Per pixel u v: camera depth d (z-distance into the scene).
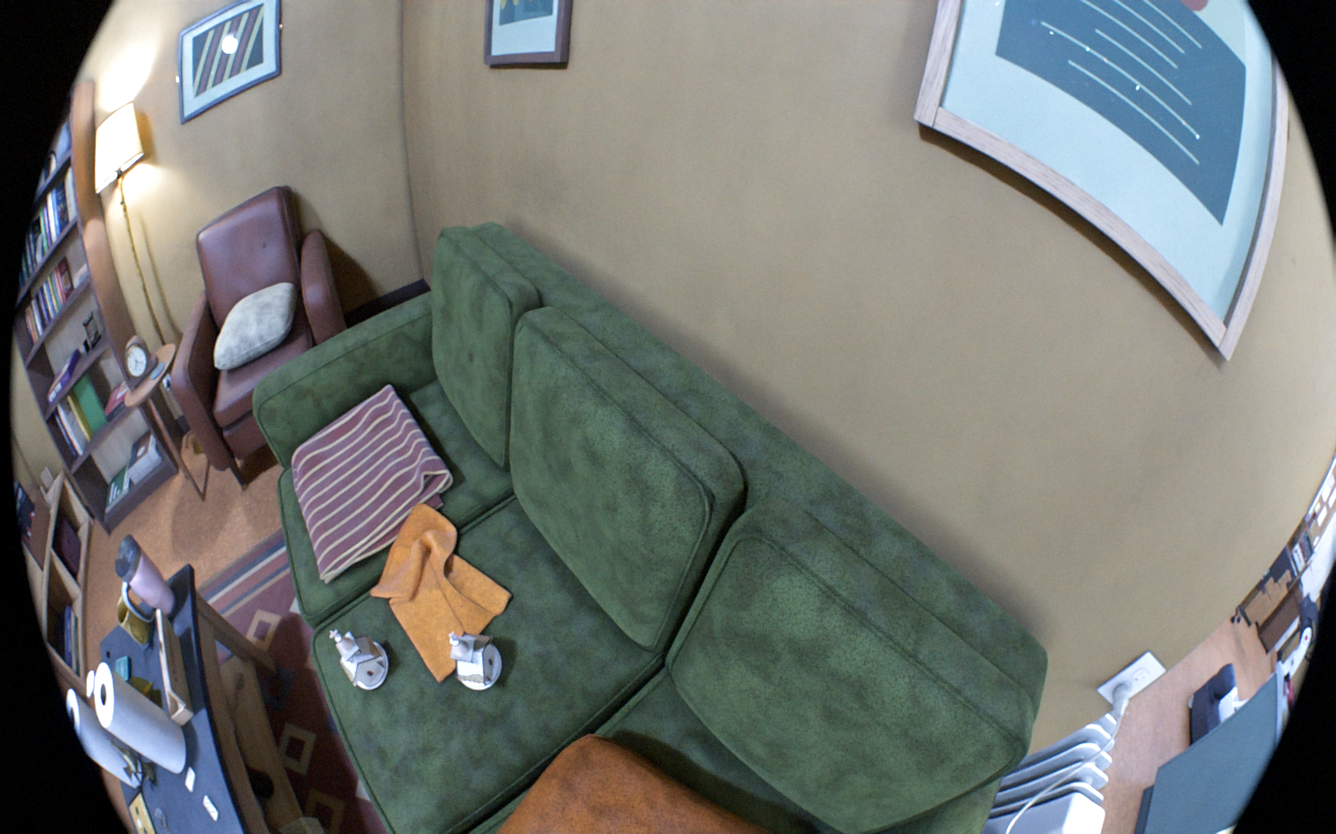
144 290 0.621
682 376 0.641
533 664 0.627
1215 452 0.167
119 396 0.571
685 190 0.599
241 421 0.953
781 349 0.592
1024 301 0.329
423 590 0.661
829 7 0.337
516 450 0.721
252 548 0.925
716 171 0.547
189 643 0.342
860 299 0.475
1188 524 0.205
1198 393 0.181
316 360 0.810
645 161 0.629
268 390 0.712
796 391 0.601
